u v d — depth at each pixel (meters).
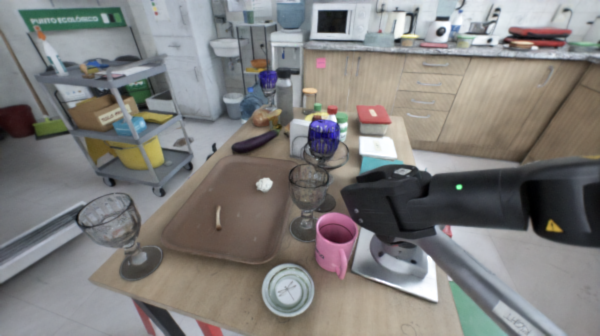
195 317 0.414
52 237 1.279
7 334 1.018
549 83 1.621
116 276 0.466
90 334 1.018
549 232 0.203
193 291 0.441
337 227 0.493
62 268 1.273
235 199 0.640
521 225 0.217
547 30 1.597
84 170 2.021
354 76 1.937
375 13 2.110
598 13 1.744
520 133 1.851
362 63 1.865
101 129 1.511
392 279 0.448
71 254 1.344
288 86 0.917
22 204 1.684
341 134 0.874
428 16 2.023
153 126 1.589
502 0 1.844
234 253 0.502
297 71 2.231
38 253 1.235
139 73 1.338
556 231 0.197
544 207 0.204
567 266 1.254
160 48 2.388
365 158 0.688
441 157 2.135
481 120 1.873
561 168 0.189
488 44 1.710
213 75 2.634
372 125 0.931
